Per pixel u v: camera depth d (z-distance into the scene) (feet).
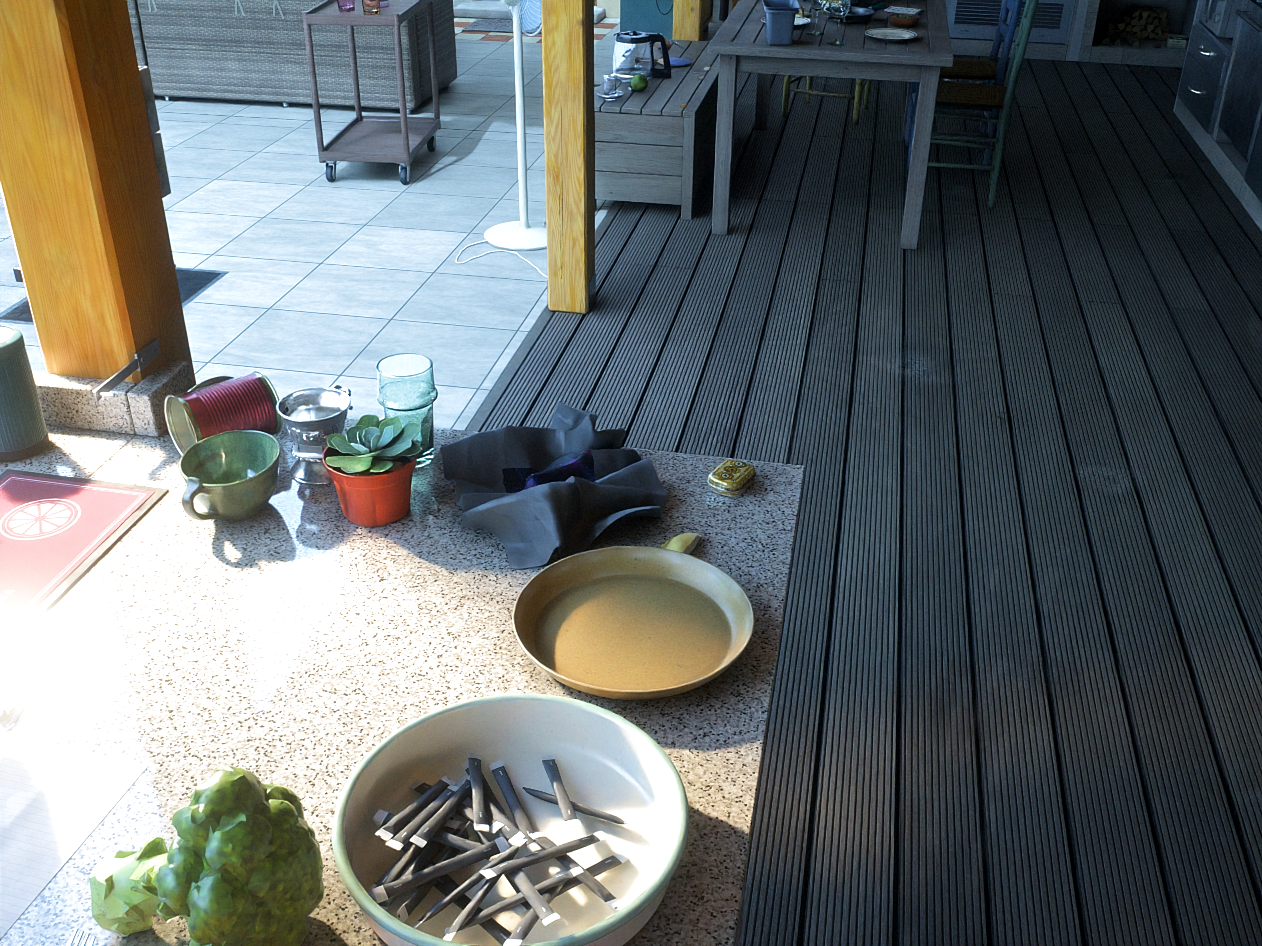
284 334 13.574
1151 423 11.989
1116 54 25.886
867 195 18.014
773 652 4.035
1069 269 15.575
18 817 3.367
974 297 14.692
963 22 26.179
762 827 7.443
